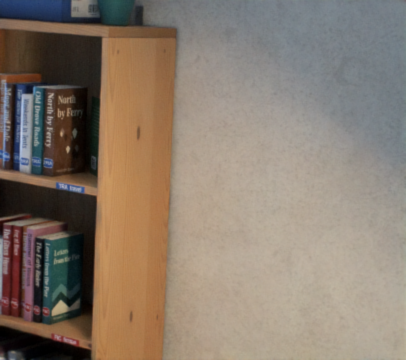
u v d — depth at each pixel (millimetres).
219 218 3055
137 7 3116
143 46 2945
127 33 2886
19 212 3396
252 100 2974
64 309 3100
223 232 3052
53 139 3000
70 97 3036
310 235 2913
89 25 2870
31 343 3283
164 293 3136
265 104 2954
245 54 2975
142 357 3084
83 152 3104
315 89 2874
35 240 3051
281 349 2984
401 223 2777
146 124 2990
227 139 3023
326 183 2877
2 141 3095
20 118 3055
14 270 3098
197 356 3127
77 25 2875
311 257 2916
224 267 3058
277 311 2981
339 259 2874
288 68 2910
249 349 3036
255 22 2952
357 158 2826
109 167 2883
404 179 2764
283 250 2958
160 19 3108
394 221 2786
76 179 2992
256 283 3009
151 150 3019
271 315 2992
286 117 2924
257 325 3017
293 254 2943
